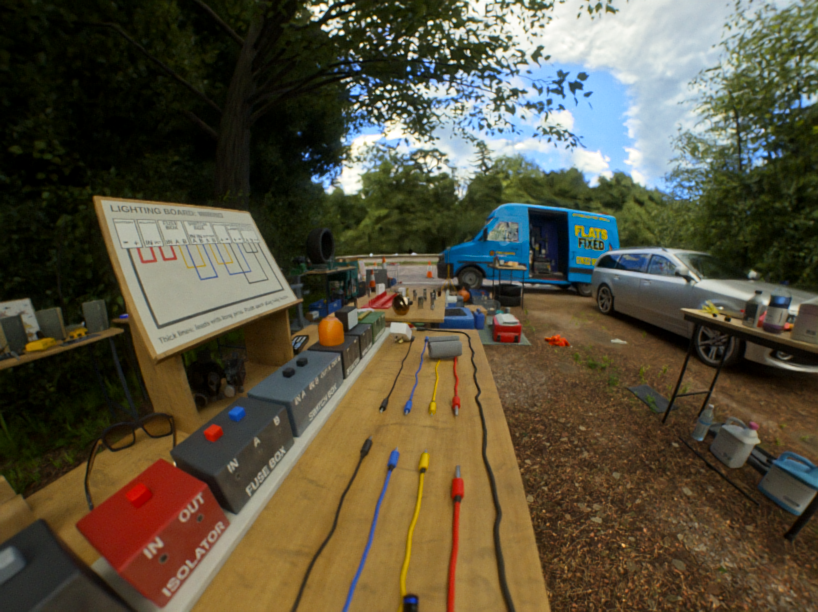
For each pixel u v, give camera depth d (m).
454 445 0.379
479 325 3.710
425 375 0.632
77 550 0.110
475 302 5.144
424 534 0.225
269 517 0.229
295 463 0.328
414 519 0.243
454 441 0.389
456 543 0.205
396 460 0.340
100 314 0.978
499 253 6.913
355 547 0.206
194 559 0.138
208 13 1.991
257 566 0.164
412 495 0.284
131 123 2.210
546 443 1.321
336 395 0.515
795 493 0.389
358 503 0.269
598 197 34.225
